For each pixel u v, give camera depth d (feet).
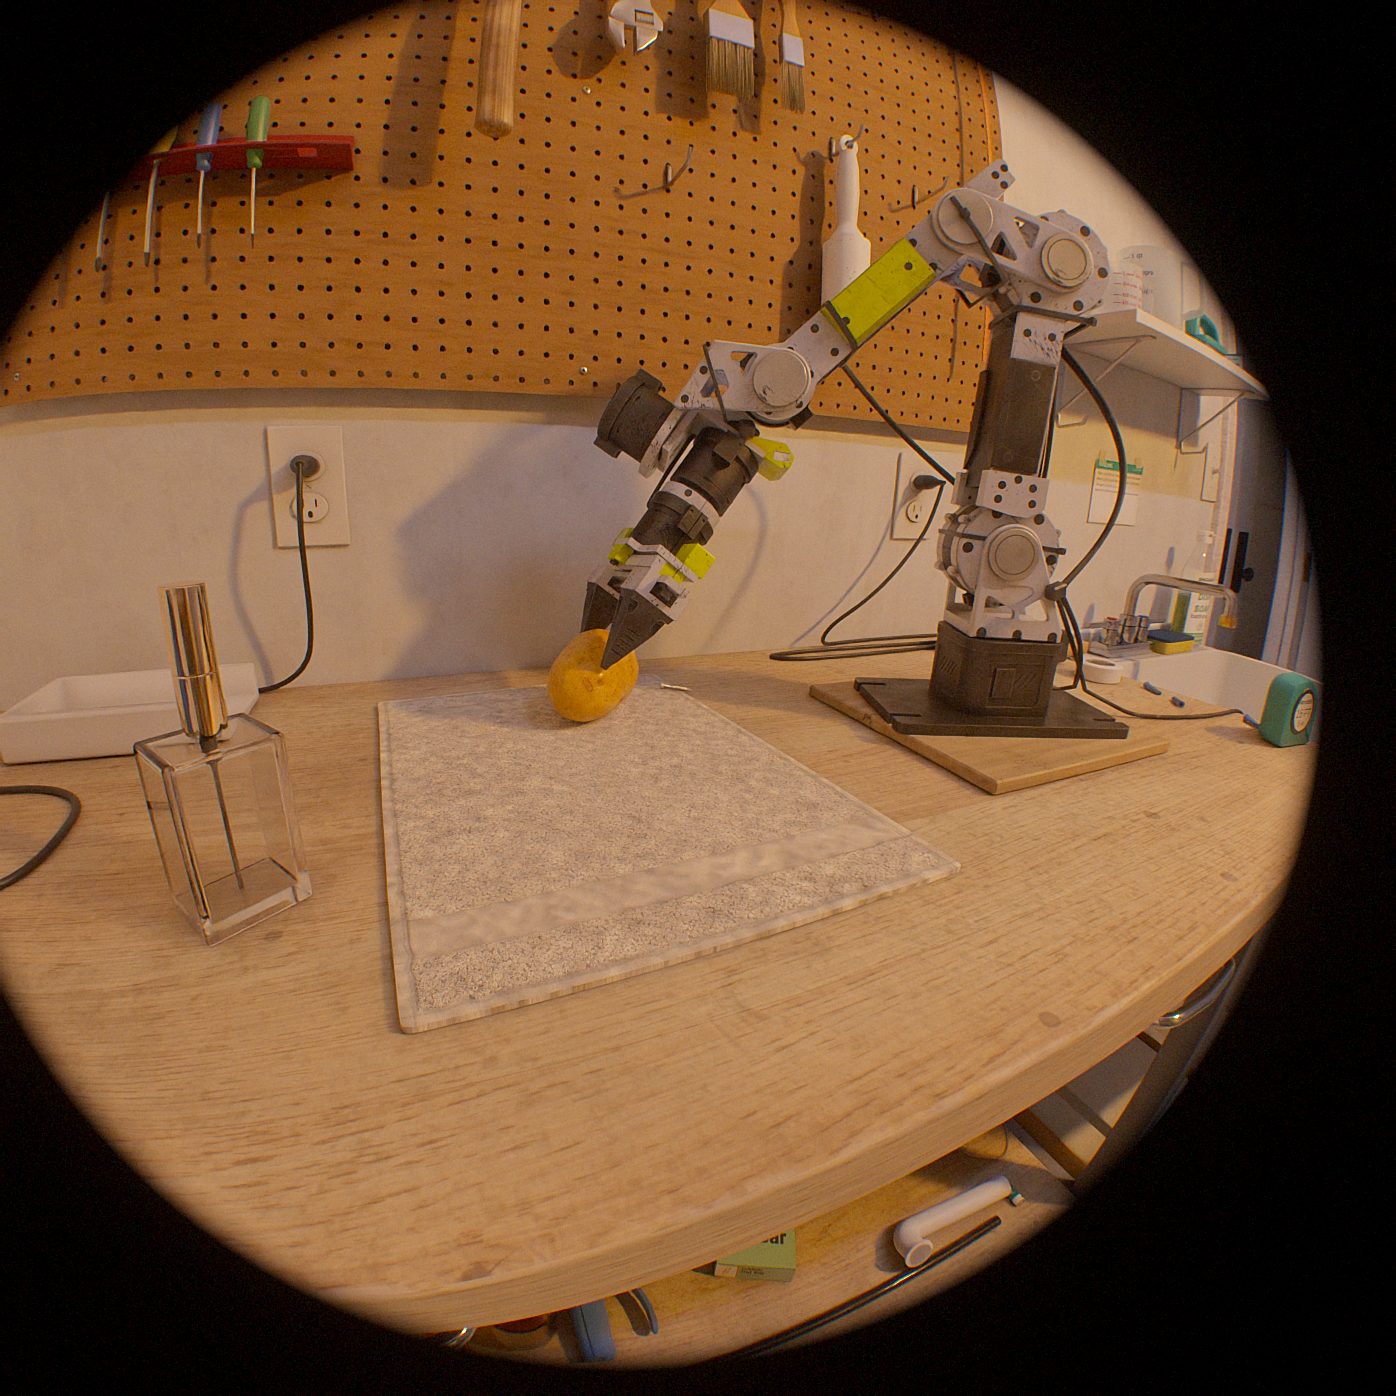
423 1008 0.740
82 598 1.728
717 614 2.491
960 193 1.302
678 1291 1.932
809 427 2.399
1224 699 3.308
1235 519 5.873
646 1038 0.723
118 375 1.547
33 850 1.009
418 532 2.028
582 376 1.992
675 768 1.432
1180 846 1.094
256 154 1.403
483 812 1.223
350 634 2.043
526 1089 0.650
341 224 1.636
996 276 1.426
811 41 1.885
